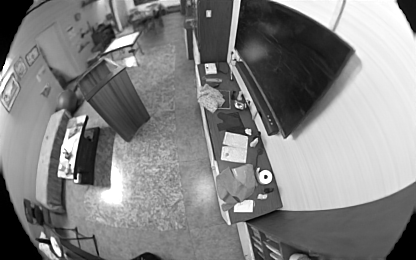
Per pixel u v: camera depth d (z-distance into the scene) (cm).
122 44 207.7
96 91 91.2
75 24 155.3
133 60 276.6
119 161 148.0
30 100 66.5
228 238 109.4
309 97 44.1
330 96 41.0
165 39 337.6
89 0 149.8
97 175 132.2
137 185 134.8
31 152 64.2
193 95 212.9
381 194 14.0
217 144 109.7
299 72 46.5
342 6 18.3
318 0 27.4
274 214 79.5
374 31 11.5
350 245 9.3
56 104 151.5
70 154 98.0
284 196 81.9
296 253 31.3
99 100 98.5
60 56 164.4
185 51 291.7
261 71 77.8
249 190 86.4
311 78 40.8
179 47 304.2
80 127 122.7
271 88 70.9
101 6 243.5
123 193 126.6
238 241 107.1
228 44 153.7
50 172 84.7
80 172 119.6
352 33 21.1
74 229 71.2
